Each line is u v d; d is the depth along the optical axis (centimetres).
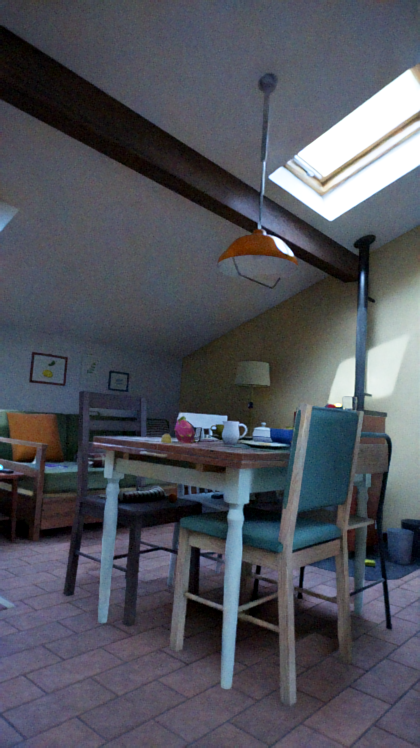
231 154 281.0
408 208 370.0
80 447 236.3
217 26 210.2
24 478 345.3
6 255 322.9
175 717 142.1
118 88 227.6
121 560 292.2
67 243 324.5
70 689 153.0
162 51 215.4
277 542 159.6
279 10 209.4
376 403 402.1
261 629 206.6
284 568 157.6
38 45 202.0
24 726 133.8
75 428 429.4
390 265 407.2
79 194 285.3
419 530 340.1
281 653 155.0
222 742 132.3
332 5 212.1
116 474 207.2
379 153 338.8
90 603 223.2
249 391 488.5
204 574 275.5
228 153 279.8
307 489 164.9
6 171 258.8
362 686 165.7
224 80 235.3
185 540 185.4
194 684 160.4
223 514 194.7
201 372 534.0
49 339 433.9
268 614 223.5
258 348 487.0
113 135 231.1
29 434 380.1
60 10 191.4
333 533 183.1
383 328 405.2
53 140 246.8
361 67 244.6
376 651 192.7
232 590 160.9
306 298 457.0
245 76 235.7
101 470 364.6
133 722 138.5
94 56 211.2
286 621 155.1
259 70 234.2
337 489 180.8
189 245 355.5
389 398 395.5
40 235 311.6
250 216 309.2
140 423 265.7
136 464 198.6
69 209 295.2
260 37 218.9
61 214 297.7
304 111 263.0
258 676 168.0
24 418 385.4
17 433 375.9
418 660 187.3
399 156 333.2
